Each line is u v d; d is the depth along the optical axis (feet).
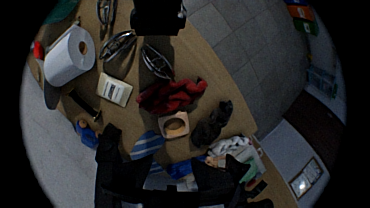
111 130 1.031
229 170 0.732
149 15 0.341
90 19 0.560
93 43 0.683
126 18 0.662
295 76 4.795
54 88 0.551
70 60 0.434
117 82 0.877
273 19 3.026
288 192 1.735
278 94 5.155
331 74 2.430
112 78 0.858
